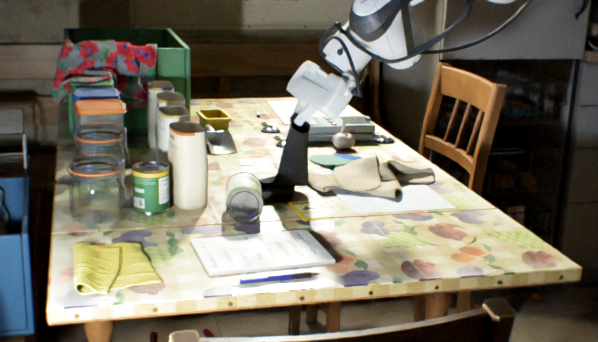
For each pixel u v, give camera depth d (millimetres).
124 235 1468
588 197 2987
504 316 924
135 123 2124
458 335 922
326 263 1374
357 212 1622
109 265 1327
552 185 3020
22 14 2887
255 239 1455
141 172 1550
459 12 2674
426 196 1732
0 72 2875
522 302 3028
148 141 2023
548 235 3033
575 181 2954
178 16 3017
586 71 2839
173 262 1361
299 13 3124
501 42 2741
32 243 2013
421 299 2794
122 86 2051
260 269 1339
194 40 3059
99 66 2035
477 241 1498
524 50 2770
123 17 2974
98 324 1590
